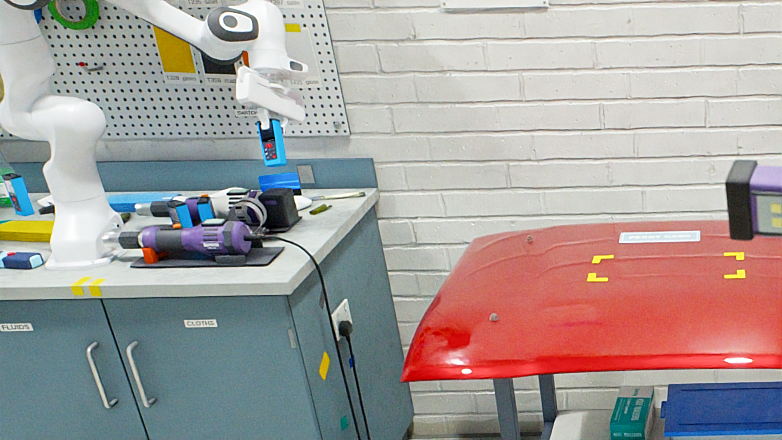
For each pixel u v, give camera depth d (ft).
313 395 8.764
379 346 10.411
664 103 9.941
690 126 10.044
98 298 8.271
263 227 9.043
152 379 8.597
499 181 10.306
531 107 9.963
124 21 9.574
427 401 11.484
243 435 8.849
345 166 10.167
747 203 3.799
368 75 9.831
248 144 10.145
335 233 9.162
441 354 7.731
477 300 8.291
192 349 8.468
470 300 8.313
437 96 9.919
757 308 7.901
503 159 10.201
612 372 11.313
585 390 11.419
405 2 9.526
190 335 8.409
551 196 10.377
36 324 8.366
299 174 10.194
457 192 10.360
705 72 9.805
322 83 9.817
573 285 8.325
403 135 10.095
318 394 8.868
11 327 8.377
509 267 8.868
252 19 8.359
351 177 10.219
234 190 9.182
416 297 10.896
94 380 8.601
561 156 10.185
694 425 8.943
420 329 8.069
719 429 8.872
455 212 10.458
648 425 9.753
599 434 9.955
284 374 8.575
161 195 9.897
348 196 10.004
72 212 8.569
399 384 11.004
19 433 8.836
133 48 9.683
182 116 9.970
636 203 10.409
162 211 9.184
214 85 9.831
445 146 10.143
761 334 7.641
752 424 8.933
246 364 8.532
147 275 8.330
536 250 9.183
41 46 8.068
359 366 9.845
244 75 8.249
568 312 7.924
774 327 7.707
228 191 9.922
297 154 10.188
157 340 8.430
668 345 7.555
